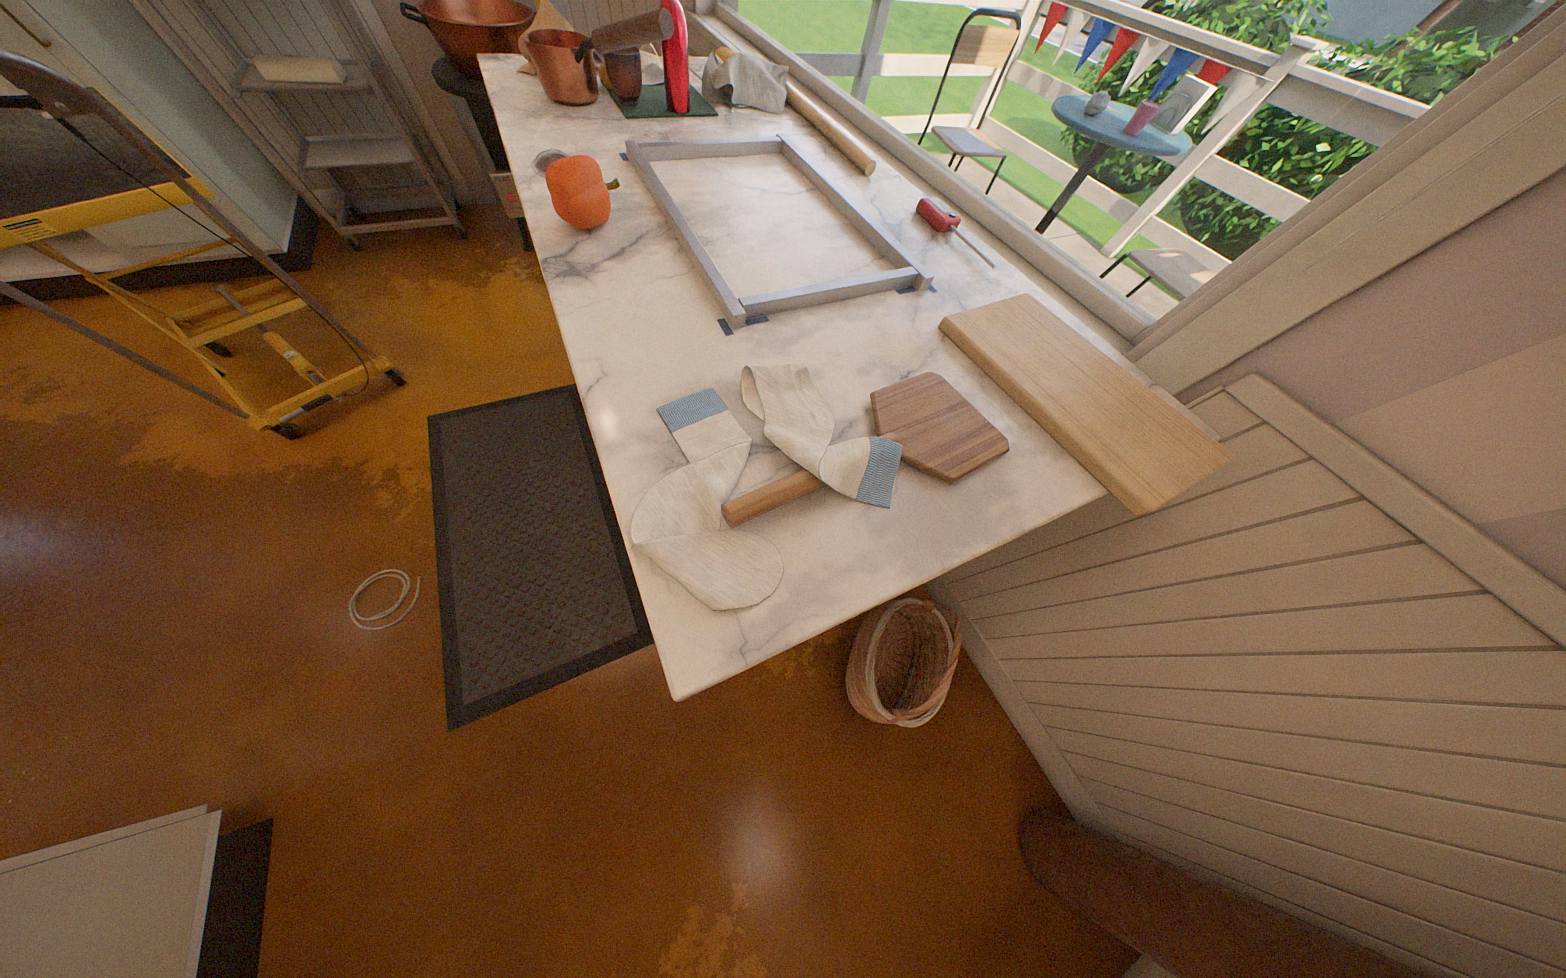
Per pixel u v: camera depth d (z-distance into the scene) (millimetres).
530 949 736
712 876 813
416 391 1359
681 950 755
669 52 638
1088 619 728
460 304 1603
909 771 943
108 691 863
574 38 669
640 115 689
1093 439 375
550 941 744
